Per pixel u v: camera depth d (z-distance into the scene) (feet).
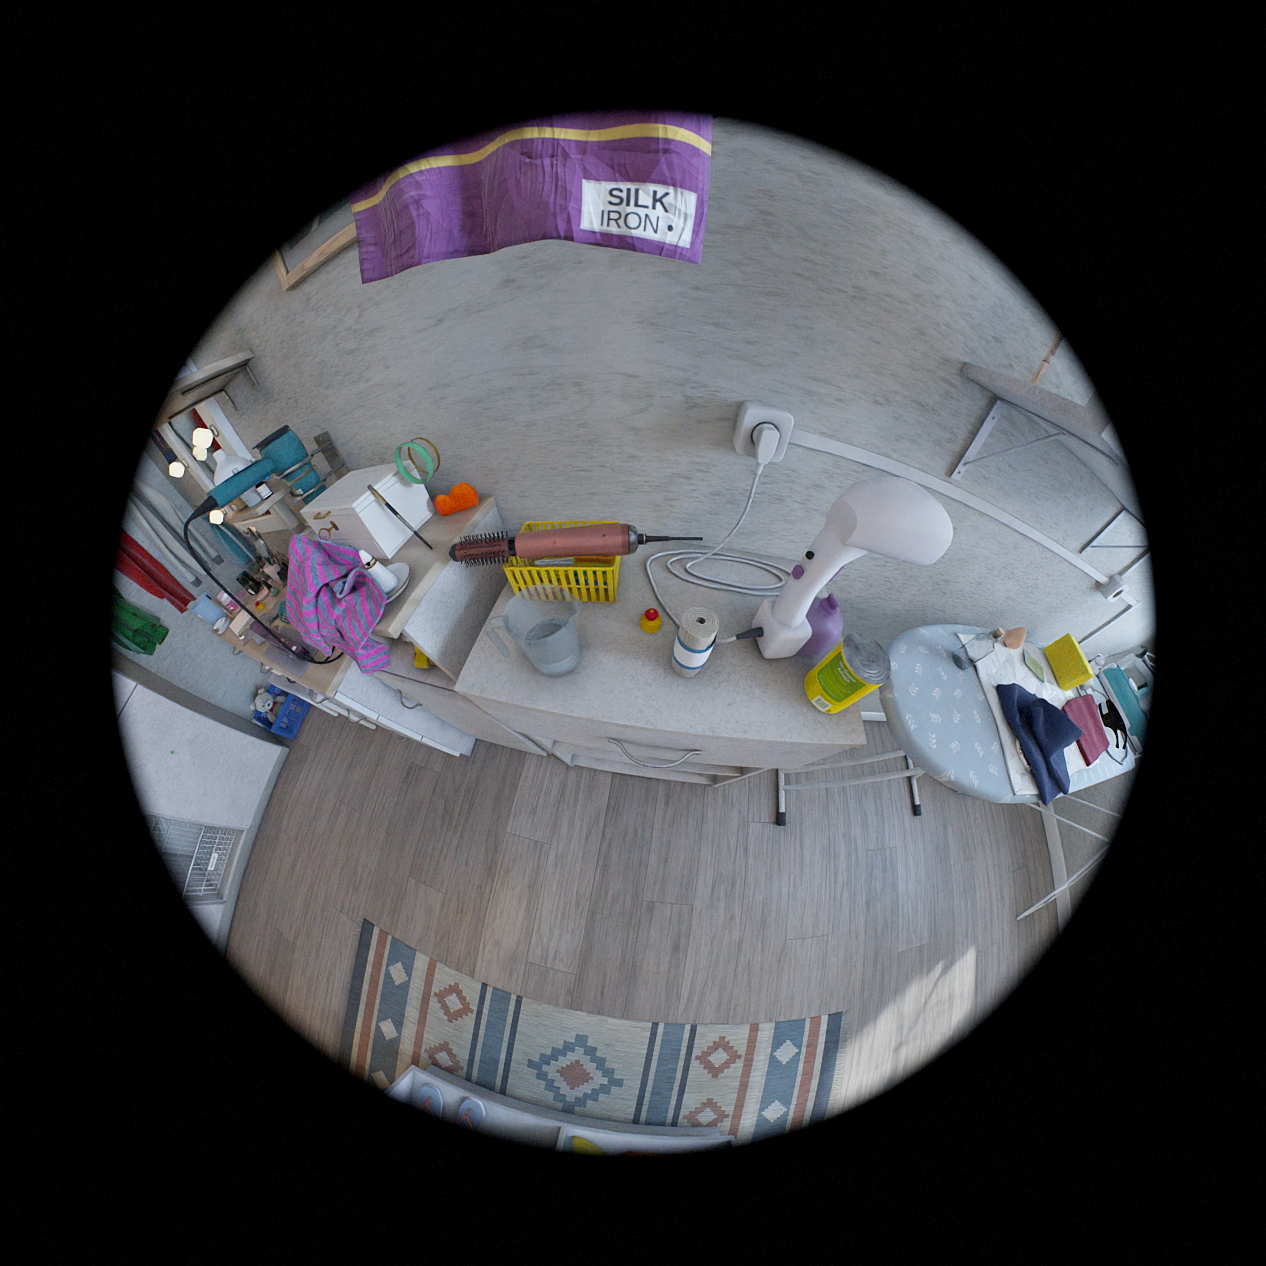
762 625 1.282
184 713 1.452
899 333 0.612
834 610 1.139
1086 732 0.696
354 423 1.224
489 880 2.683
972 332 0.453
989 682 1.033
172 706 1.291
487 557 1.279
